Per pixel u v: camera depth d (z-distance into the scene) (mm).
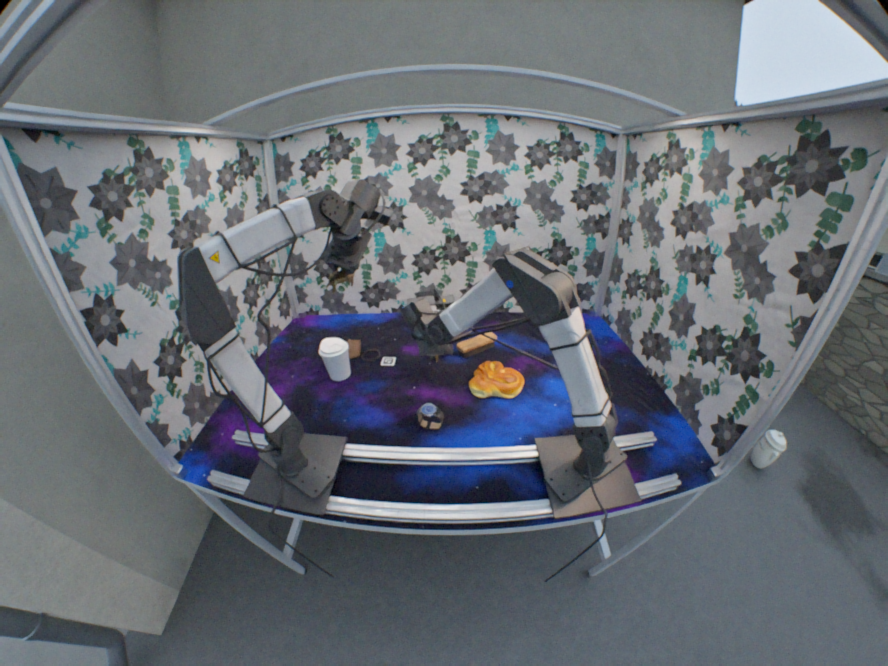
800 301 266
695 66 618
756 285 374
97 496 480
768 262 333
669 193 627
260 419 391
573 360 414
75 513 378
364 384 814
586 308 1194
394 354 948
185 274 239
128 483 637
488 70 466
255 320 920
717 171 418
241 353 351
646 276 821
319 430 655
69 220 212
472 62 761
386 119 806
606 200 934
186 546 845
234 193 713
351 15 610
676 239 640
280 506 435
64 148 167
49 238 183
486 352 950
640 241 830
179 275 268
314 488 468
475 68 464
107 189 274
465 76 797
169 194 449
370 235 574
